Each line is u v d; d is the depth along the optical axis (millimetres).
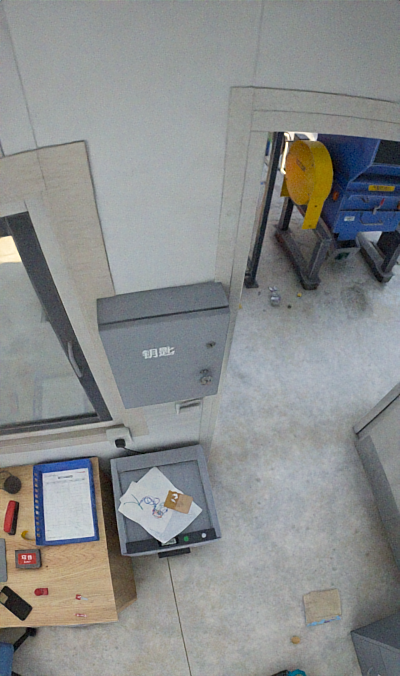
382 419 2026
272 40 357
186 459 1467
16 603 1117
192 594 1778
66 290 708
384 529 1962
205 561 1889
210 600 1758
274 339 2796
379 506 2017
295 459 2249
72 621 1106
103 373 1000
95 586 1193
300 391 2536
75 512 1355
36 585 1175
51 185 479
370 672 1385
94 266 632
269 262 3308
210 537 1285
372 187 2382
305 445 2304
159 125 445
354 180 2339
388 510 1916
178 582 1817
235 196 564
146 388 877
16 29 292
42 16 288
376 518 2006
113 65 359
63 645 1567
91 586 1192
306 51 372
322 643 1589
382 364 2676
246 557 1902
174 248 646
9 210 525
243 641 1618
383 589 1744
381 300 3075
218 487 2146
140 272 680
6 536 1278
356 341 2800
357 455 2256
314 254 2840
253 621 1684
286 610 1714
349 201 2477
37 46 315
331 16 332
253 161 512
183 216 589
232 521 2026
